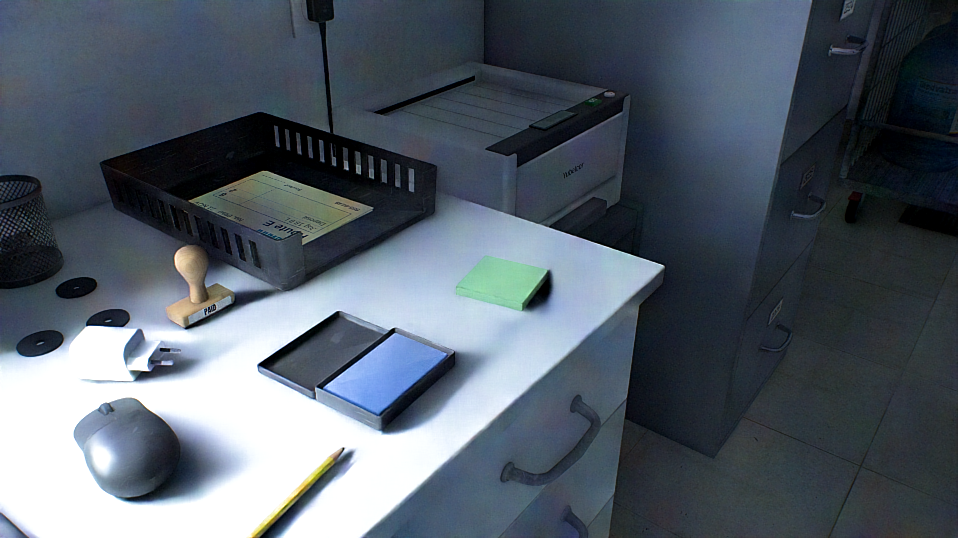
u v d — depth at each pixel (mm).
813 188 1580
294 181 1048
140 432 565
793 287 1741
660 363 1600
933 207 2369
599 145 1253
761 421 1719
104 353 656
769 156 1284
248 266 828
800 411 1749
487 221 956
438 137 1107
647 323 1579
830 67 1372
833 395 1799
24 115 895
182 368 693
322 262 856
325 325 748
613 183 1334
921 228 2560
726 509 1496
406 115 1264
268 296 801
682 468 1591
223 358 706
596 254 883
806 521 1470
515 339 735
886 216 2639
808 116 1353
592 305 788
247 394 662
